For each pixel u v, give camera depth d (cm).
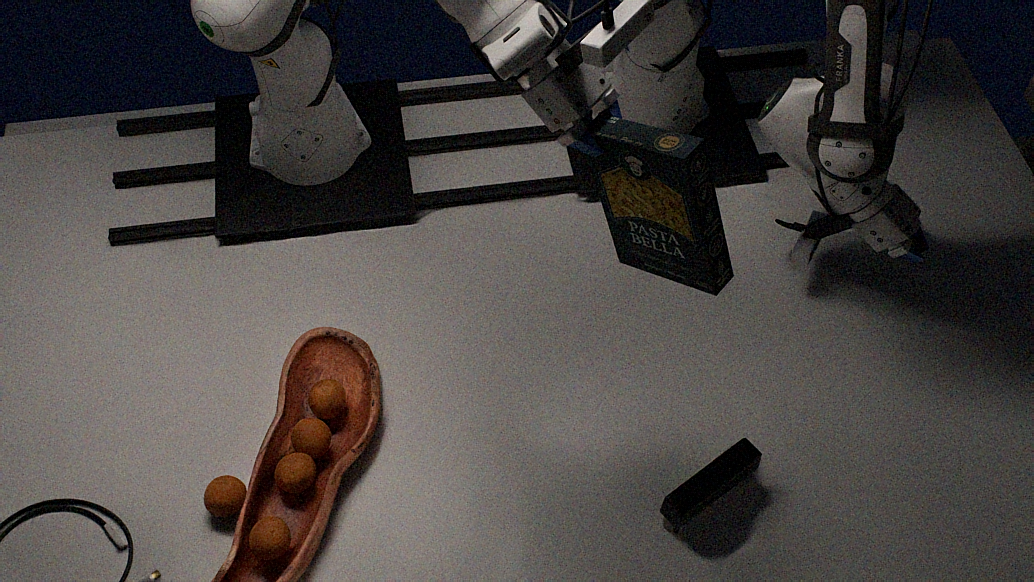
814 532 135.6
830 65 124.4
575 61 109.1
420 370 149.1
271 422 143.9
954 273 160.5
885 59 188.5
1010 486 139.7
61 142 174.0
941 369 150.3
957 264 161.5
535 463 140.8
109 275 158.1
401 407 145.5
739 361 150.7
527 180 167.7
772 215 166.8
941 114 180.5
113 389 146.6
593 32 102.5
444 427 143.8
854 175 129.2
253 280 157.9
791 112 138.2
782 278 159.5
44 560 132.0
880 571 132.6
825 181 141.2
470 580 131.2
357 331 152.8
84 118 177.7
